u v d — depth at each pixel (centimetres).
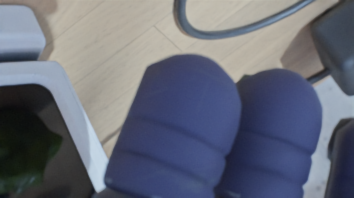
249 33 33.1
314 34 35.2
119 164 6.2
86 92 29.5
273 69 8.0
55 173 17.8
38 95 19.7
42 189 17.1
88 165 18.5
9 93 19.0
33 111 19.1
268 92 7.5
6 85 19.2
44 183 17.3
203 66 6.5
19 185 16.8
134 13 25.5
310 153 7.7
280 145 7.3
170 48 30.0
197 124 6.2
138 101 6.5
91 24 24.6
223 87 6.5
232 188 7.3
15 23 20.1
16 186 16.7
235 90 6.7
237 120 6.7
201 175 6.2
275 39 35.7
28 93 19.5
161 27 27.7
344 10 34.5
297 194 7.4
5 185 16.5
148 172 6.0
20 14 20.6
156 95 6.3
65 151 18.6
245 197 7.2
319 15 36.0
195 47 31.3
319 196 46.7
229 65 35.6
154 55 29.7
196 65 6.5
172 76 6.4
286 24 34.6
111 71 28.9
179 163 6.1
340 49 33.9
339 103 48.2
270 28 34.0
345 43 33.9
